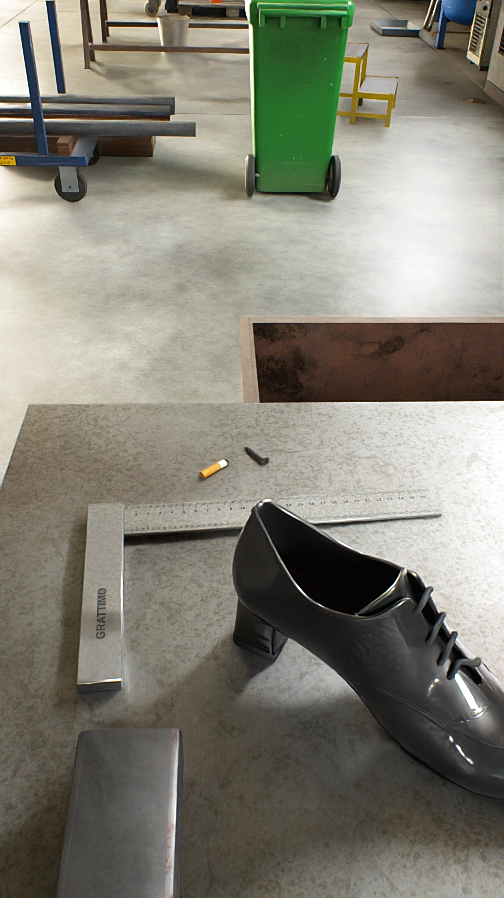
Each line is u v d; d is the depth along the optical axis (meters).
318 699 0.489
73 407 0.745
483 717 0.429
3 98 3.741
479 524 0.625
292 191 3.773
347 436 0.718
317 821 0.426
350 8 3.254
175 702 0.484
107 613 0.525
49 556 0.584
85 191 3.600
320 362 1.540
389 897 0.395
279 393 1.583
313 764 0.453
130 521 0.607
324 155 3.664
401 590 0.417
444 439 0.718
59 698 0.484
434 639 0.427
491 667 0.512
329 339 1.506
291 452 0.696
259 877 0.401
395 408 0.758
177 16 6.654
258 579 0.458
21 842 0.413
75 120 3.486
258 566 0.457
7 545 0.592
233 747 0.460
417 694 0.430
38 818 0.423
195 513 0.618
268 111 3.521
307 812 0.430
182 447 0.698
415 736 0.440
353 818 0.428
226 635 0.528
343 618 0.419
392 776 0.448
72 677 0.497
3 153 3.447
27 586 0.559
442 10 6.936
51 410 0.740
